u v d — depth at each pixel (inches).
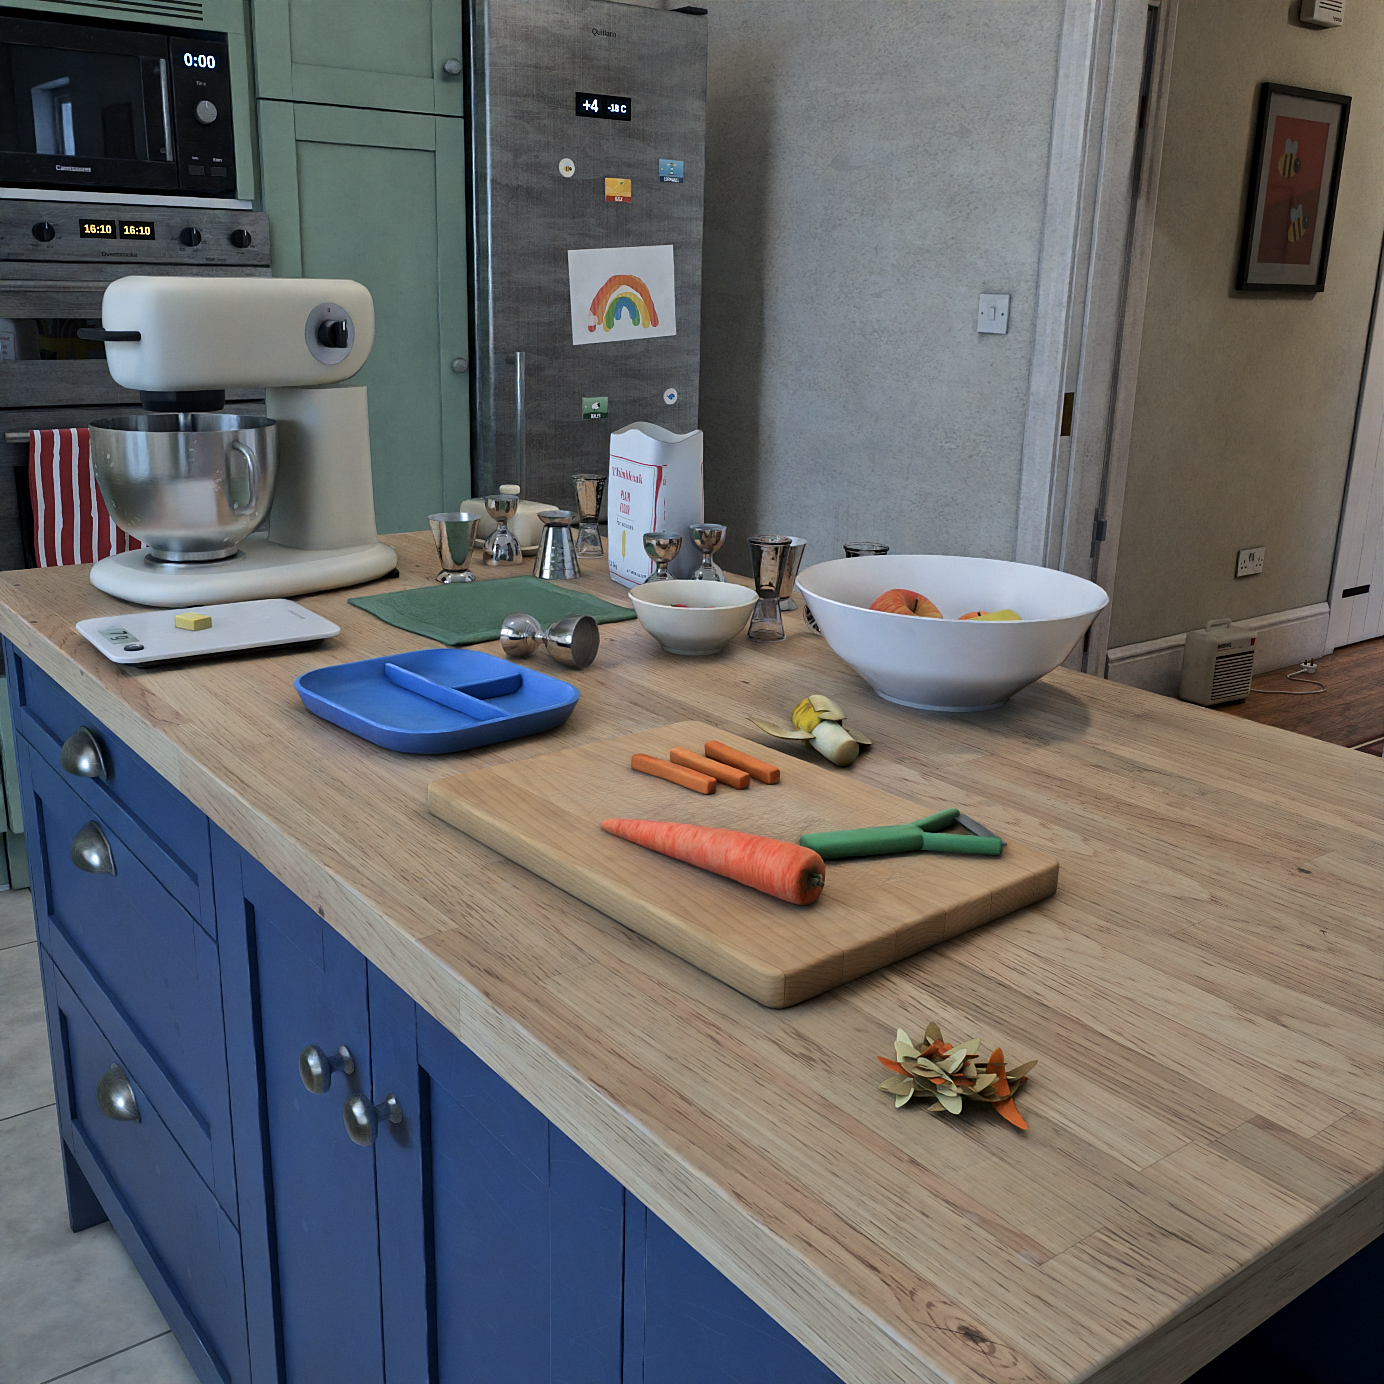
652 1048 27.57
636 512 65.12
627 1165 25.61
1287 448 183.44
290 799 39.79
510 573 69.66
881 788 41.82
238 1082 47.48
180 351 59.31
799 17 140.92
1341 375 187.14
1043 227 120.67
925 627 45.85
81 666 52.14
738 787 38.93
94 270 105.64
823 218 142.54
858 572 54.87
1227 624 176.15
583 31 122.44
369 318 66.31
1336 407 188.30
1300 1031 28.81
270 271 113.53
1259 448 179.49
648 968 30.71
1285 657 194.12
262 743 44.33
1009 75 122.00
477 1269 34.87
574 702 46.31
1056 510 125.78
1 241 101.46
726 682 52.17
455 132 121.11
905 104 131.75
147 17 104.68
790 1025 28.54
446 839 37.31
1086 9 114.31
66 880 65.43
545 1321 32.27
